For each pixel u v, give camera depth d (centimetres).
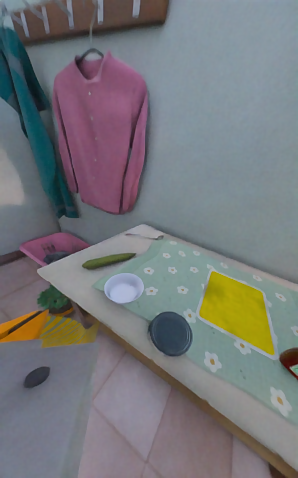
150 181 58.5
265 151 36.8
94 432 53.0
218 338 28.8
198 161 45.7
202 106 37.9
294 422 20.4
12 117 71.9
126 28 36.2
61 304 77.5
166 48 35.1
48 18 42.5
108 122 46.4
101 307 30.2
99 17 36.6
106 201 70.3
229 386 22.7
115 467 47.9
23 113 56.3
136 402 61.4
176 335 25.5
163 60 36.6
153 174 56.0
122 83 39.1
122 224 84.1
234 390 22.4
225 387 22.5
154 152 51.0
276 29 26.8
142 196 64.9
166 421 58.4
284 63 28.3
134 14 33.4
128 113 42.2
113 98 42.2
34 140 62.4
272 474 51.6
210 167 45.0
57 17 41.3
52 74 53.4
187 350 23.5
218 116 37.4
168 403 62.9
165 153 49.3
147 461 49.9
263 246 50.7
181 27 32.2
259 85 31.4
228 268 51.2
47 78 55.3
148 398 63.1
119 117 44.0
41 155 66.8
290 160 35.5
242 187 43.7
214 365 24.6
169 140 46.4
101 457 49.0
